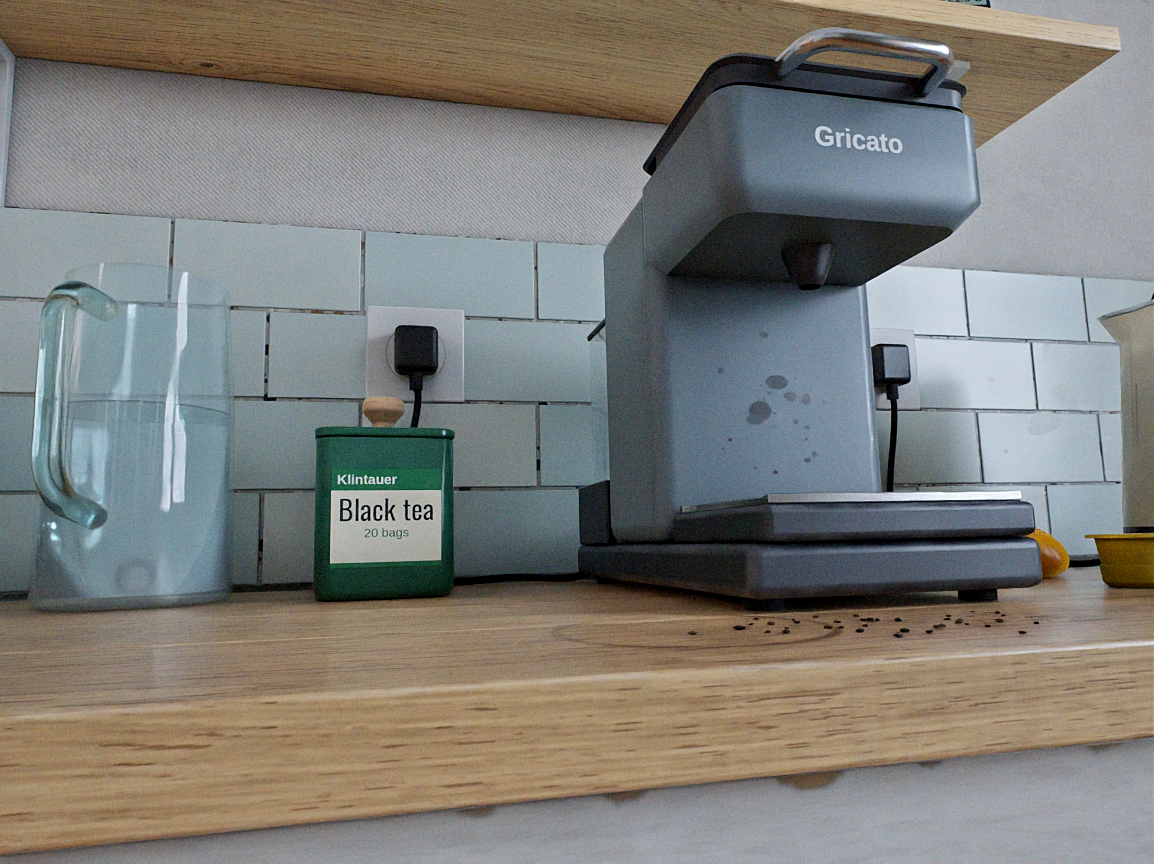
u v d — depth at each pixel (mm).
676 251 444
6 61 637
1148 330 640
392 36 637
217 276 658
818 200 386
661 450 459
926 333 812
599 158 762
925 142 400
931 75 390
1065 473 828
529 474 696
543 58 671
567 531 697
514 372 706
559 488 702
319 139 702
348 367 673
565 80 704
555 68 686
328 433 491
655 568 455
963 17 645
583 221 750
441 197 720
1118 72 933
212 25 618
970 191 402
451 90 715
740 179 373
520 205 737
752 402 473
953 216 406
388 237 696
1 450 604
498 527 684
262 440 649
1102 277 886
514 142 744
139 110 669
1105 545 442
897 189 392
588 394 719
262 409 652
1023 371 834
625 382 516
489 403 698
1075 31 672
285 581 638
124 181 659
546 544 691
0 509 599
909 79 403
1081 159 902
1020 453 819
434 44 649
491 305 709
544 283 723
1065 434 835
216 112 684
